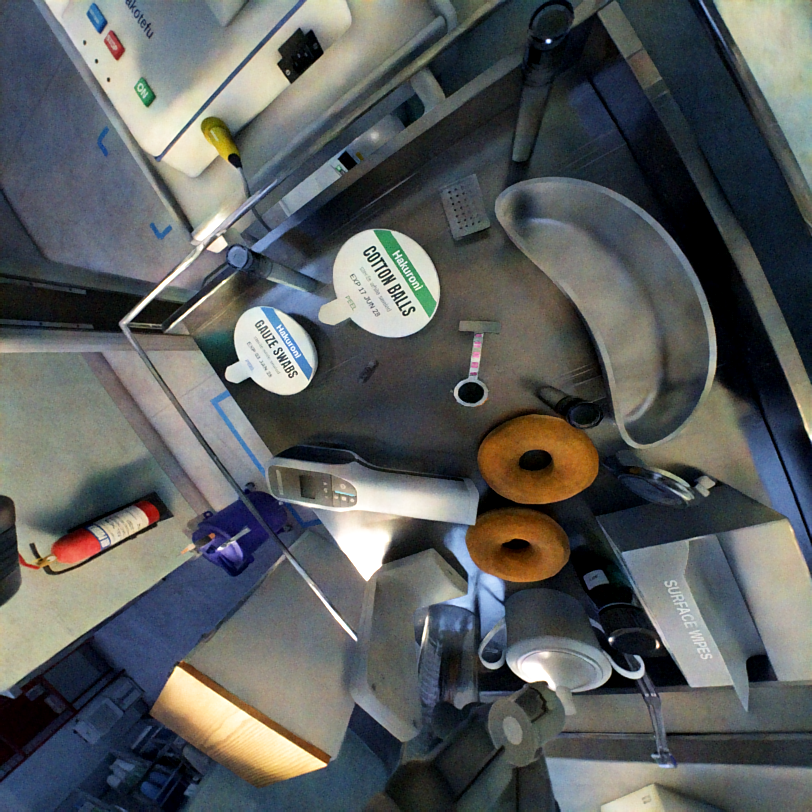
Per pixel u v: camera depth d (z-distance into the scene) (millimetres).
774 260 200
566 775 332
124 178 1233
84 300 577
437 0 226
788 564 183
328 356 290
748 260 162
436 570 304
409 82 273
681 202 174
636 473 212
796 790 250
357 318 248
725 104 171
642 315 208
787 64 135
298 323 288
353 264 236
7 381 1192
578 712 367
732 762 265
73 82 1161
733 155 185
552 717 101
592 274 209
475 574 320
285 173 180
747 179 186
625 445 241
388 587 319
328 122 282
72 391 1392
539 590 300
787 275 197
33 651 897
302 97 290
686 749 288
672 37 173
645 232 169
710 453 224
